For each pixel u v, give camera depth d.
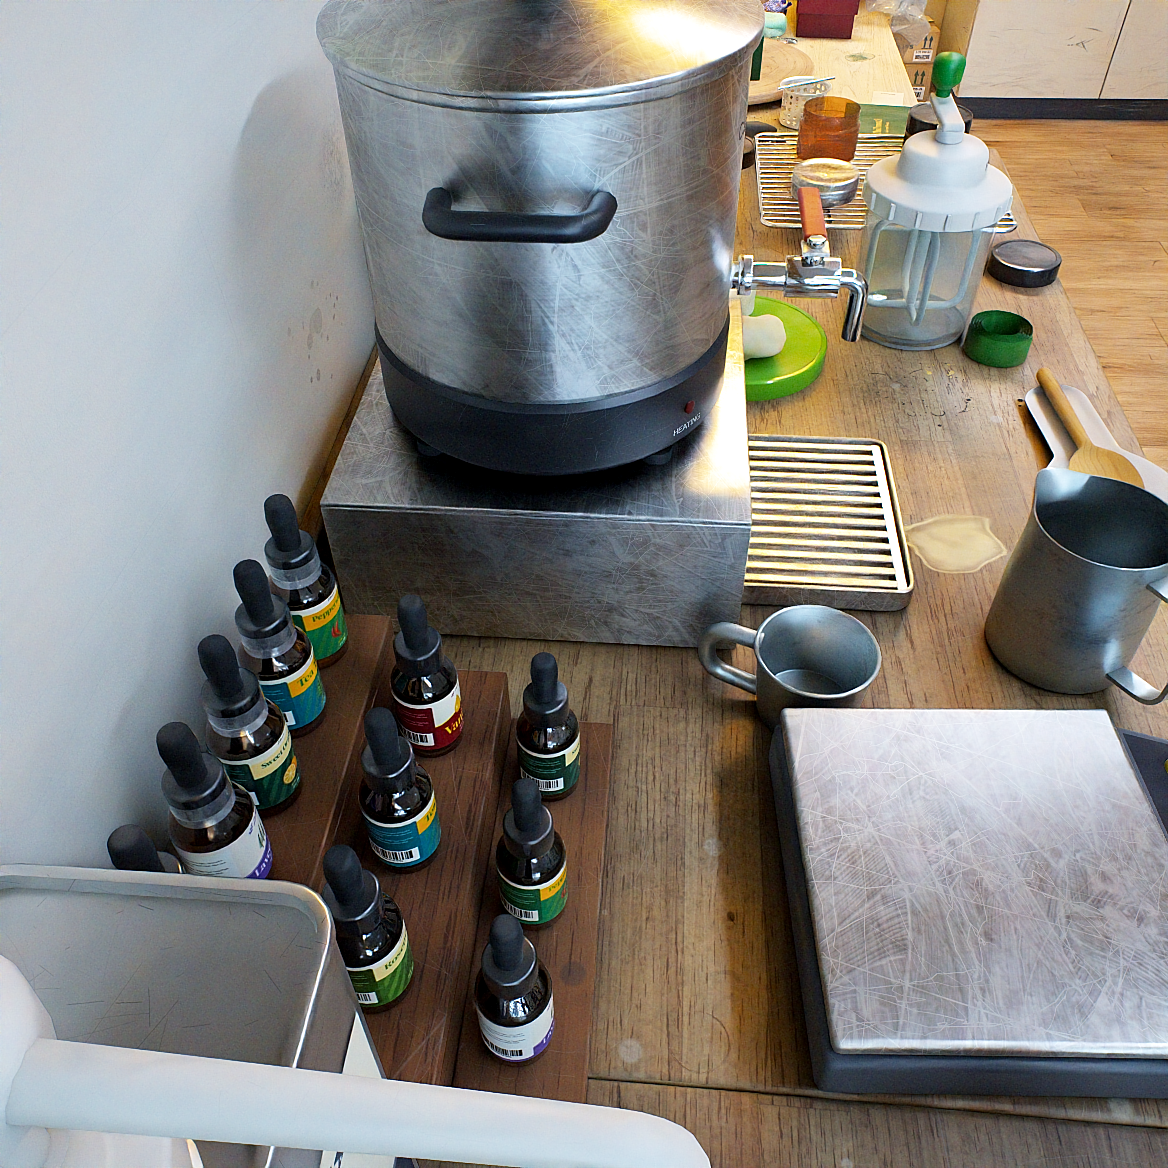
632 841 0.588
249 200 0.593
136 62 0.464
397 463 0.649
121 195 0.456
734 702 0.658
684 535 0.618
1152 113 3.515
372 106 0.505
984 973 0.472
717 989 0.527
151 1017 0.269
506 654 0.689
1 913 0.290
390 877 0.512
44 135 0.399
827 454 0.806
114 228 0.451
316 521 0.695
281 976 0.276
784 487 0.779
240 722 0.445
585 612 0.671
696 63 0.483
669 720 0.648
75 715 0.439
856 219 1.063
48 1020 0.186
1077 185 3.187
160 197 0.490
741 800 0.606
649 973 0.533
